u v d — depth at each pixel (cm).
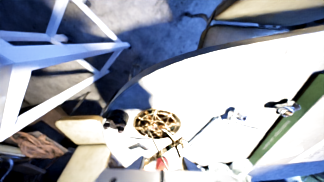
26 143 79.0
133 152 35.6
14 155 86.7
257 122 25.9
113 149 34.0
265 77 18.0
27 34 49.9
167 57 86.8
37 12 67.7
